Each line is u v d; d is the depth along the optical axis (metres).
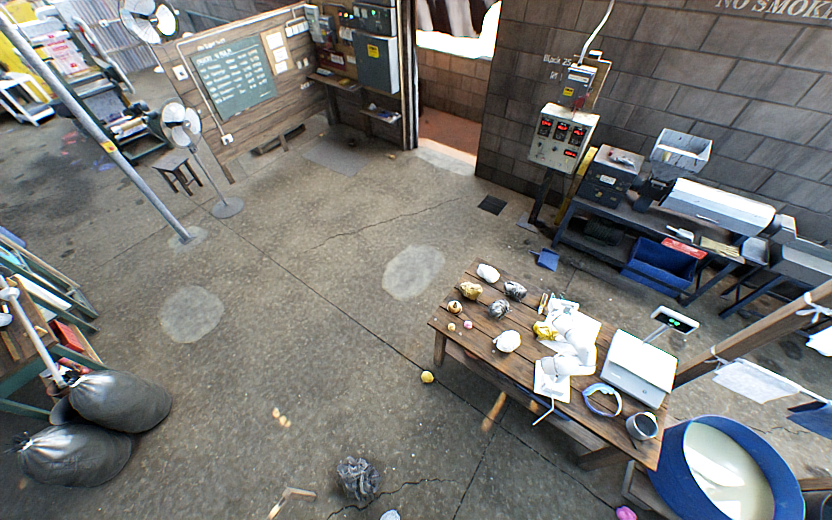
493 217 3.914
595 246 3.319
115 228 3.959
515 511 2.114
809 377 2.612
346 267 3.471
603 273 3.333
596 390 1.853
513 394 2.384
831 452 2.279
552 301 1.810
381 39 3.654
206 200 4.263
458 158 4.740
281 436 2.433
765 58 2.209
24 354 2.036
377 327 3.000
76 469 2.011
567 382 1.805
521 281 2.358
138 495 2.221
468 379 2.671
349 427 2.461
